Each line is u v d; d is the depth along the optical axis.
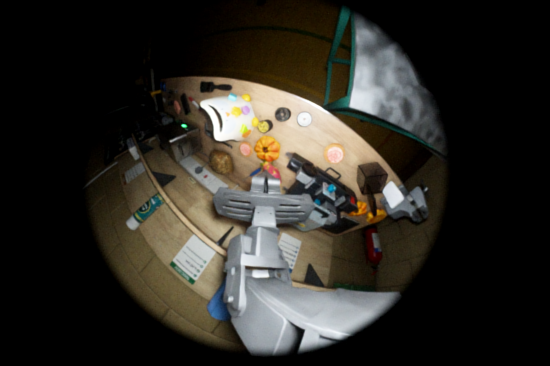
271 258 0.067
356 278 0.336
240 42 0.573
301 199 0.137
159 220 0.315
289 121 0.290
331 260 0.450
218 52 0.702
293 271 0.364
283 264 0.068
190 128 0.453
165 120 0.539
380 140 0.628
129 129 0.549
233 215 0.138
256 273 0.080
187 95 0.379
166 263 0.207
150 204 0.263
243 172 0.546
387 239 0.457
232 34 0.502
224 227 0.445
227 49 0.659
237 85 0.273
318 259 0.433
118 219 0.174
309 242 0.510
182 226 0.358
